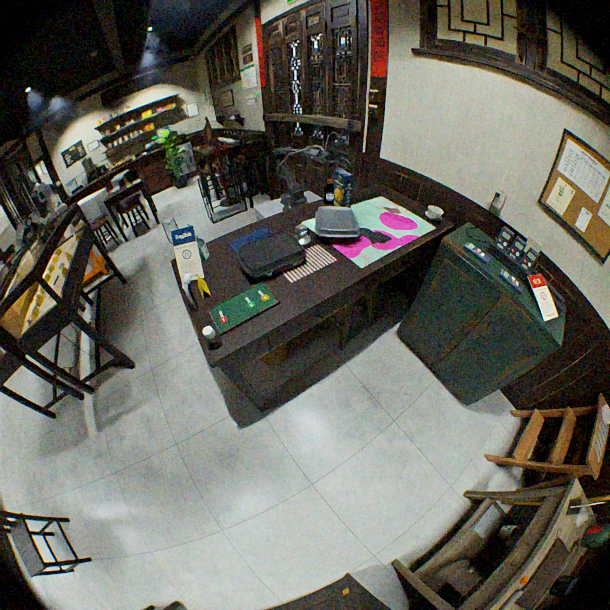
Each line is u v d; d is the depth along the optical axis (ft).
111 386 4.270
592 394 1.440
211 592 1.599
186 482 3.132
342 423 3.877
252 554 2.311
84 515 2.021
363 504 2.891
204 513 2.775
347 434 3.740
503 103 1.326
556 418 2.304
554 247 1.848
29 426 2.974
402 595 1.428
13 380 3.802
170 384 4.398
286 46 3.330
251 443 3.691
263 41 3.573
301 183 7.045
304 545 2.453
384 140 3.652
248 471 3.358
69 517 1.779
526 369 2.132
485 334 2.703
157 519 2.526
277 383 4.427
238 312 2.314
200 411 4.055
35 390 3.806
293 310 2.323
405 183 3.917
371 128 3.682
